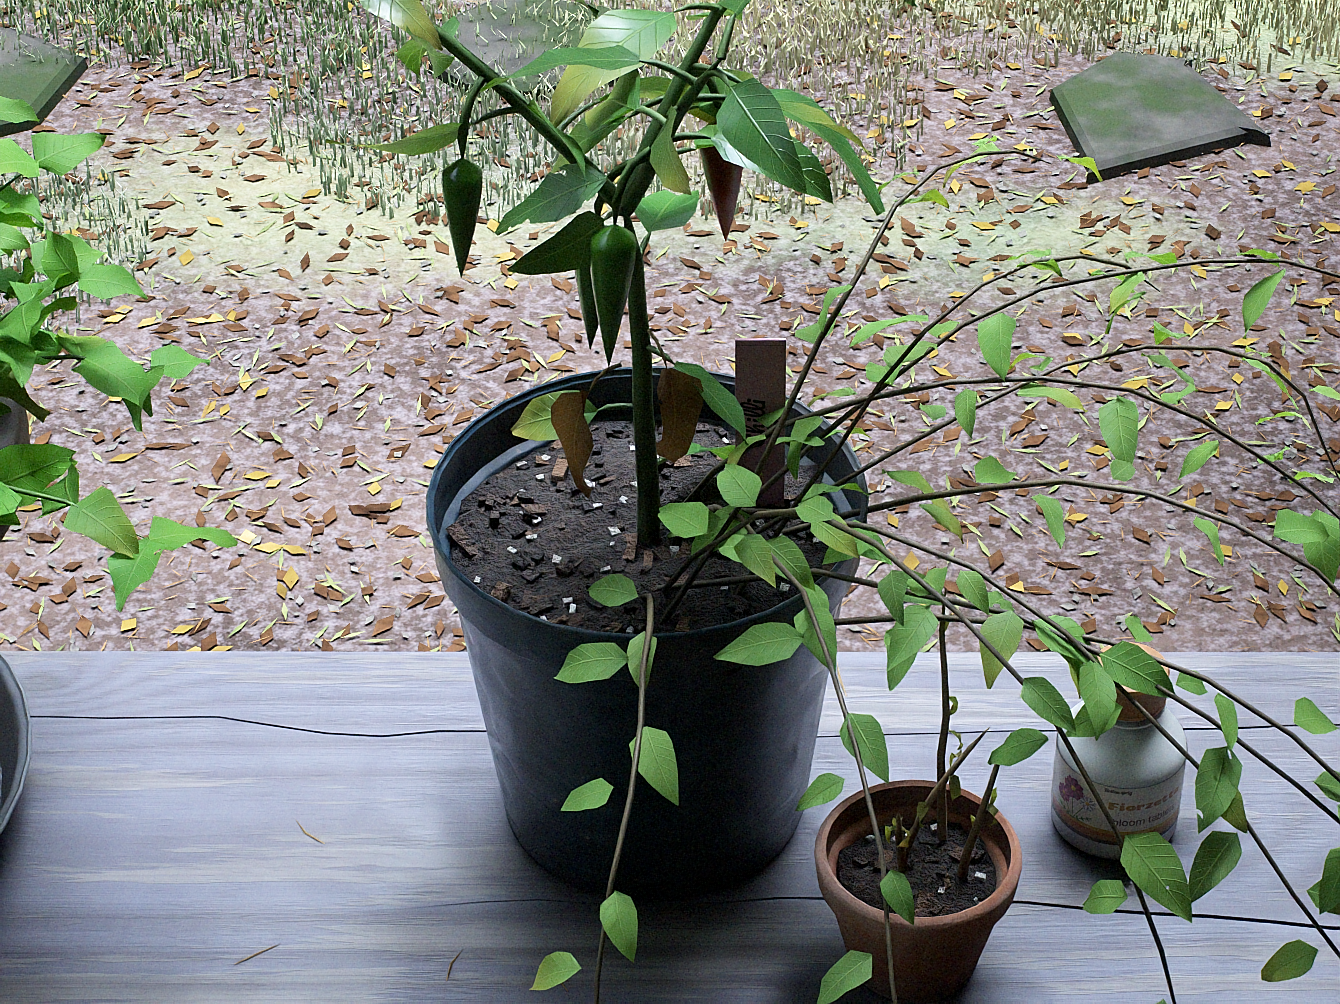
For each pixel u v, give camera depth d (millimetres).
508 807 1175
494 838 1189
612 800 1112
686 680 1062
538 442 1175
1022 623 1005
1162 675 1006
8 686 1230
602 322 1003
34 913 1157
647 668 992
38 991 1123
